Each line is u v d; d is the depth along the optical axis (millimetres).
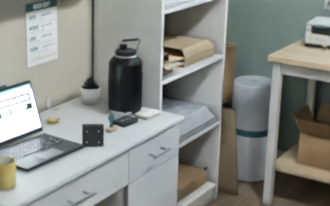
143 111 3402
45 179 2686
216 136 4218
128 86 3337
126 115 3335
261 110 4436
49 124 3245
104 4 3573
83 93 3499
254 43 4781
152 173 3282
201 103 4214
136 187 3183
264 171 4588
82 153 2935
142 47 3523
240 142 4524
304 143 4255
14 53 3200
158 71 3510
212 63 4113
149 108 3446
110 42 3611
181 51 3909
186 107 4033
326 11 4483
